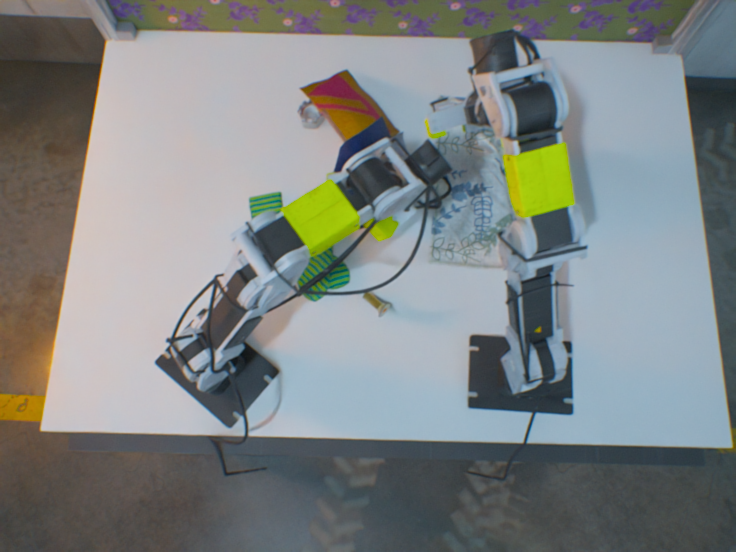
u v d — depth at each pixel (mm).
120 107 1193
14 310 1920
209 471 1792
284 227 751
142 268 1103
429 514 1764
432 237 1122
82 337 1068
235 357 994
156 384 1047
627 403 1044
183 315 857
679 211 1142
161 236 1120
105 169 1156
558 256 746
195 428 1027
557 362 896
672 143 1181
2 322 1909
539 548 1741
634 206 1144
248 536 1744
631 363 1063
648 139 1183
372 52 1232
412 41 1240
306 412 1036
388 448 1023
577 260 1114
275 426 1029
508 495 1780
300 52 1231
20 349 1886
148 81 1209
